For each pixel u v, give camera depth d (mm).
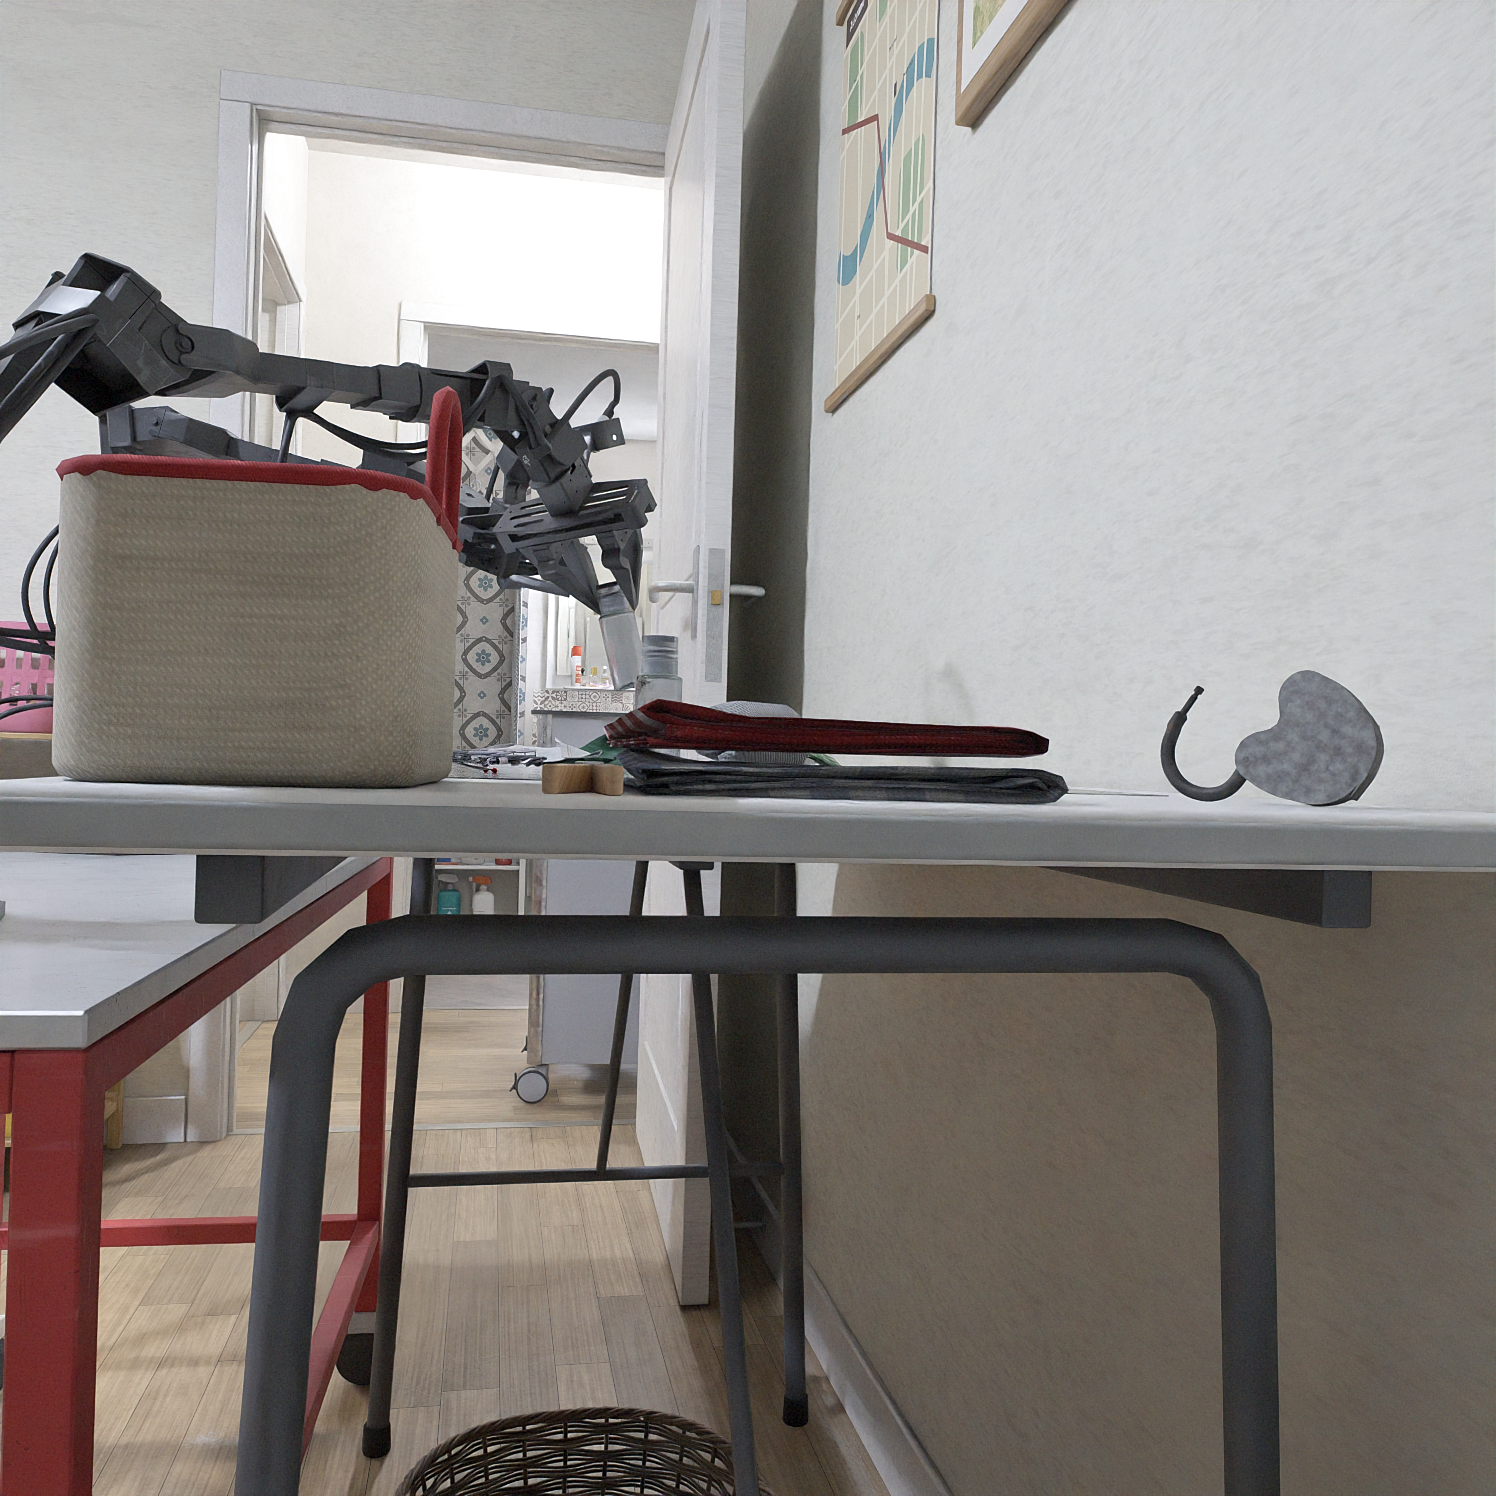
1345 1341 684
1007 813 467
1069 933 567
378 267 3804
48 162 2480
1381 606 673
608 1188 2328
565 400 6365
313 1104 506
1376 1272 662
